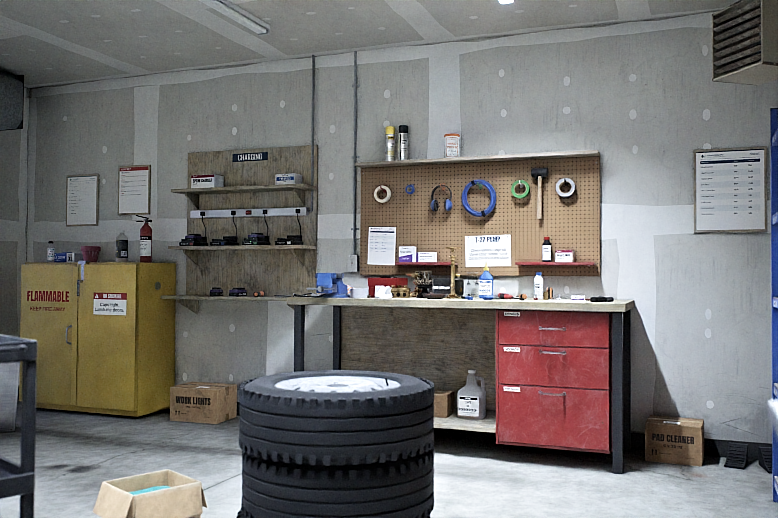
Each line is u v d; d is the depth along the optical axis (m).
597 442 4.048
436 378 5.006
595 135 4.718
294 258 5.446
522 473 4.016
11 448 4.515
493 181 4.923
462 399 4.546
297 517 2.365
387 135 5.121
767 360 4.337
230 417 5.470
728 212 4.417
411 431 2.430
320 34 4.954
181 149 5.851
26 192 6.407
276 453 2.359
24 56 5.500
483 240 4.936
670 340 4.529
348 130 5.337
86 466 4.106
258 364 5.555
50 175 6.327
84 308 5.582
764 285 4.352
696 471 4.080
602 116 4.705
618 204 4.657
